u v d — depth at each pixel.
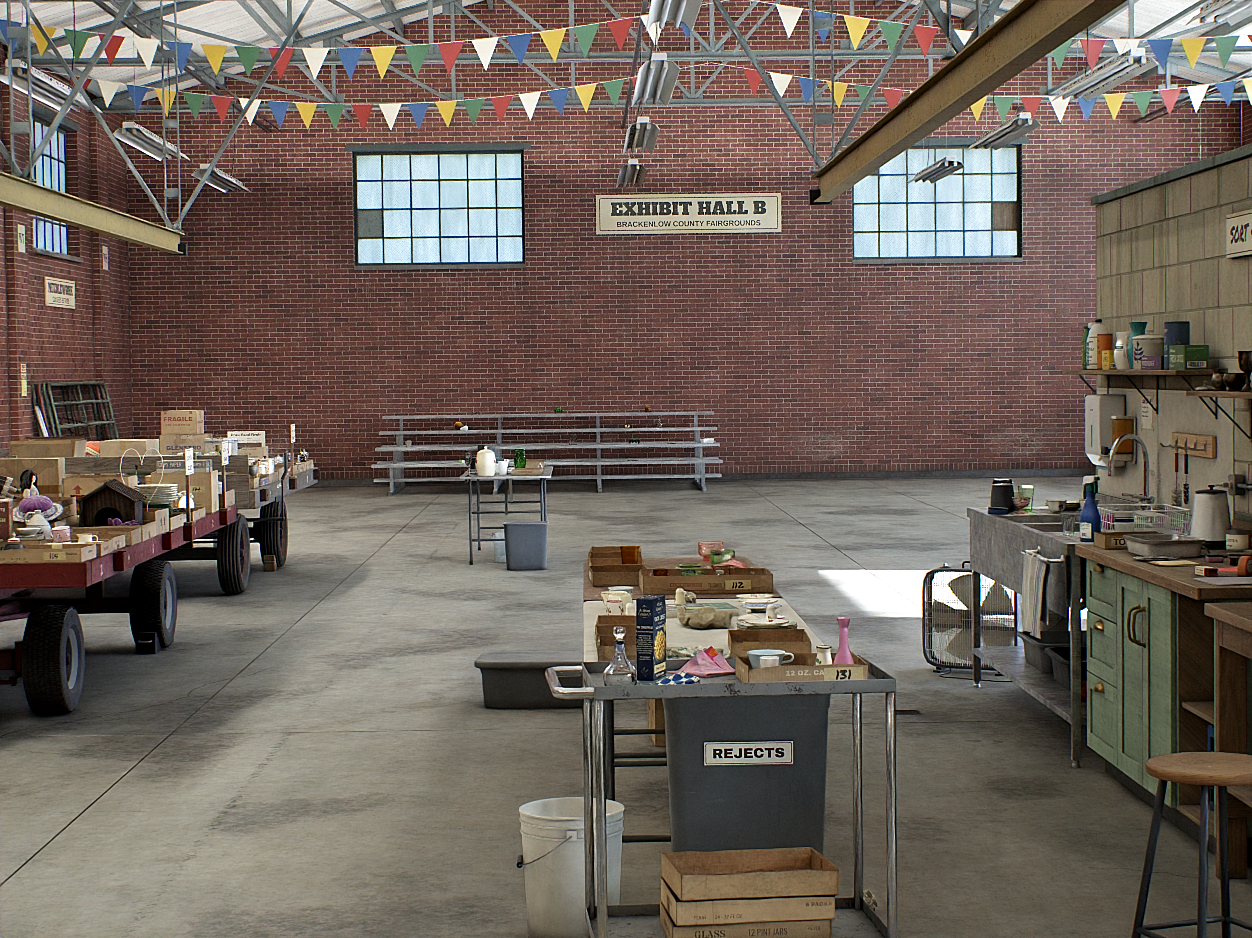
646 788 8.552
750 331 31.294
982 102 25.008
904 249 31.439
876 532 21.475
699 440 30.371
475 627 13.984
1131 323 9.832
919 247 31.442
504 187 31.296
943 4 30.579
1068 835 7.601
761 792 6.256
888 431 31.390
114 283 30.158
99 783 8.809
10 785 8.791
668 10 14.718
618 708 10.574
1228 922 5.696
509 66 31.060
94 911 6.707
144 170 31.032
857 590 15.967
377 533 22.220
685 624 7.504
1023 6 6.396
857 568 17.696
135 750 9.572
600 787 5.379
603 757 5.378
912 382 31.366
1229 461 8.851
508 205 31.309
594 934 5.675
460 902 6.759
